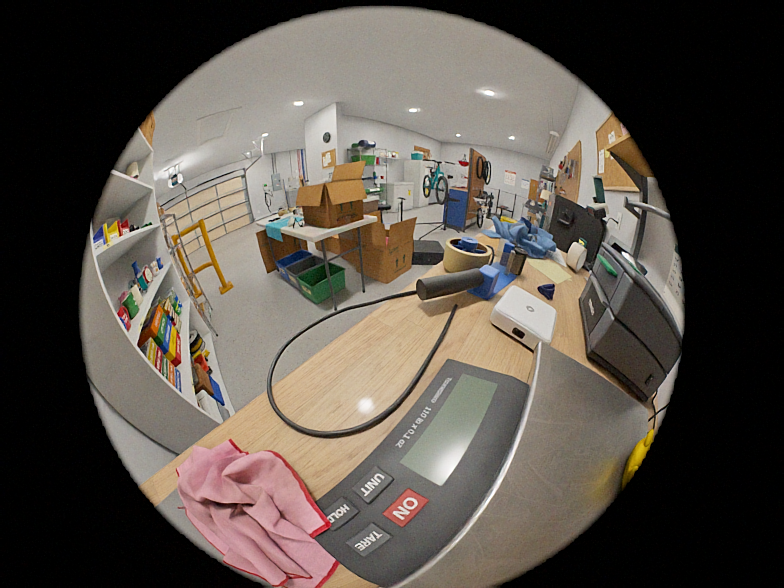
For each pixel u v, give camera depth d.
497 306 0.230
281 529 0.051
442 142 5.583
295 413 0.156
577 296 0.296
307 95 1.461
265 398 0.165
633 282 0.075
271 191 5.840
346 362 0.206
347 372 0.196
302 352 1.317
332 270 1.985
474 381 0.149
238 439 0.122
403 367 0.200
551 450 0.071
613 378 0.121
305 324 1.547
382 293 1.866
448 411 0.133
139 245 0.464
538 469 0.064
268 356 1.273
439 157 6.027
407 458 0.107
